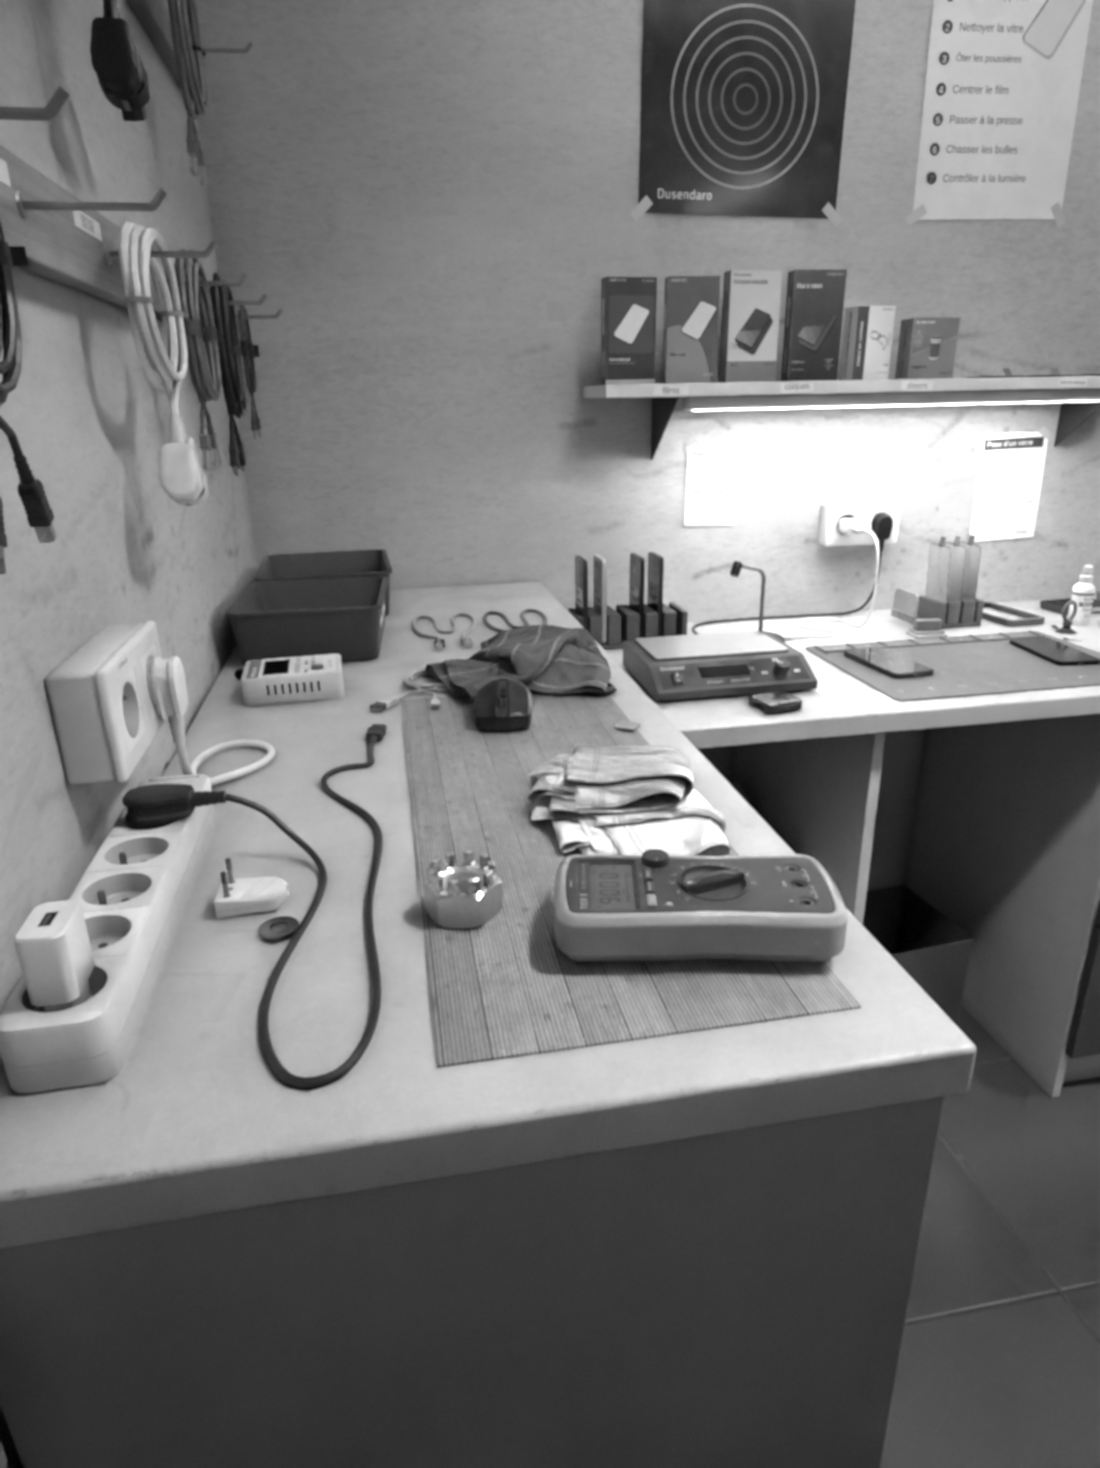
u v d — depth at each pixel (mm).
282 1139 421
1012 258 1668
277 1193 421
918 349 1574
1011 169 1611
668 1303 500
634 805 698
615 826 685
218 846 701
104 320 794
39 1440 451
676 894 546
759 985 521
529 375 1585
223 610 1250
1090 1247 1366
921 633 1634
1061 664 1444
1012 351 1729
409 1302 464
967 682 1375
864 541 1766
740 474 1715
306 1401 475
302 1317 454
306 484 1581
